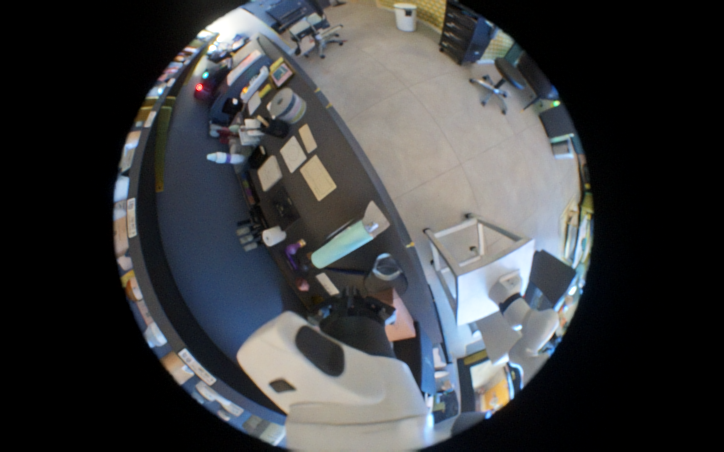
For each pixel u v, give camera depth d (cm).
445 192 97.0
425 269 116.5
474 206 90.2
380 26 55.0
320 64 95.1
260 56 20.9
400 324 26.8
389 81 85.0
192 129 21.9
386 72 82.3
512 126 53.3
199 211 24.6
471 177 86.1
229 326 19.1
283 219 36.3
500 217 81.7
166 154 12.5
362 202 29.7
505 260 32.3
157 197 10.7
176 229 16.2
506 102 46.0
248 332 22.6
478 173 82.8
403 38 58.0
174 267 12.8
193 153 23.7
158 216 10.9
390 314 14.5
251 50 20.4
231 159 33.4
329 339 5.4
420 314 31.6
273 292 37.3
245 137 30.9
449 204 97.9
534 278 45.8
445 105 76.8
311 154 30.7
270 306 33.5
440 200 99.9
